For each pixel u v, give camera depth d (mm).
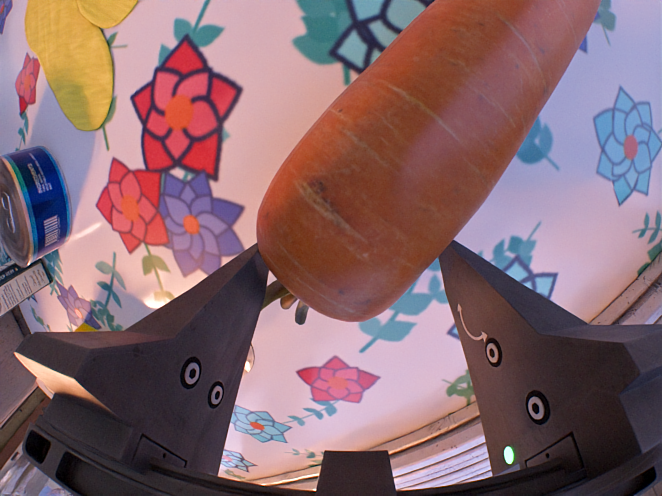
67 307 195
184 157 123
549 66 51
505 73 50
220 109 111
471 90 53
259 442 230
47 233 128
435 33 53
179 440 51
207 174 125
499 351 62
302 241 69
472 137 57
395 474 175
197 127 116
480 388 71
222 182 126
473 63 51
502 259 125
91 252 158
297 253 71
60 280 180
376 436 200
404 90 57
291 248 71
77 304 188
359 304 77
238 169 123
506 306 59
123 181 132
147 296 166
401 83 57
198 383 61
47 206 123
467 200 66
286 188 72
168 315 60
